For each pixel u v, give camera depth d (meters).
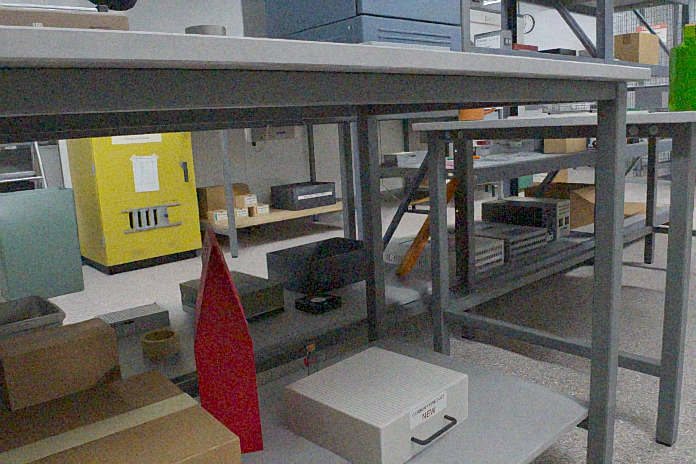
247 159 4.438
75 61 0.380
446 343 1.828
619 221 1.043
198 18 1.297
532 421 1.104
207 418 0.778
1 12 0.644
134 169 3.339
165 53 0.419
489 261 2.427
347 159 2.418
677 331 1.263
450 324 2.237
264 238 4.240
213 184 4.267
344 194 2.452
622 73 0.926
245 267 3.367
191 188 3.595
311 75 0.551
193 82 0.472
